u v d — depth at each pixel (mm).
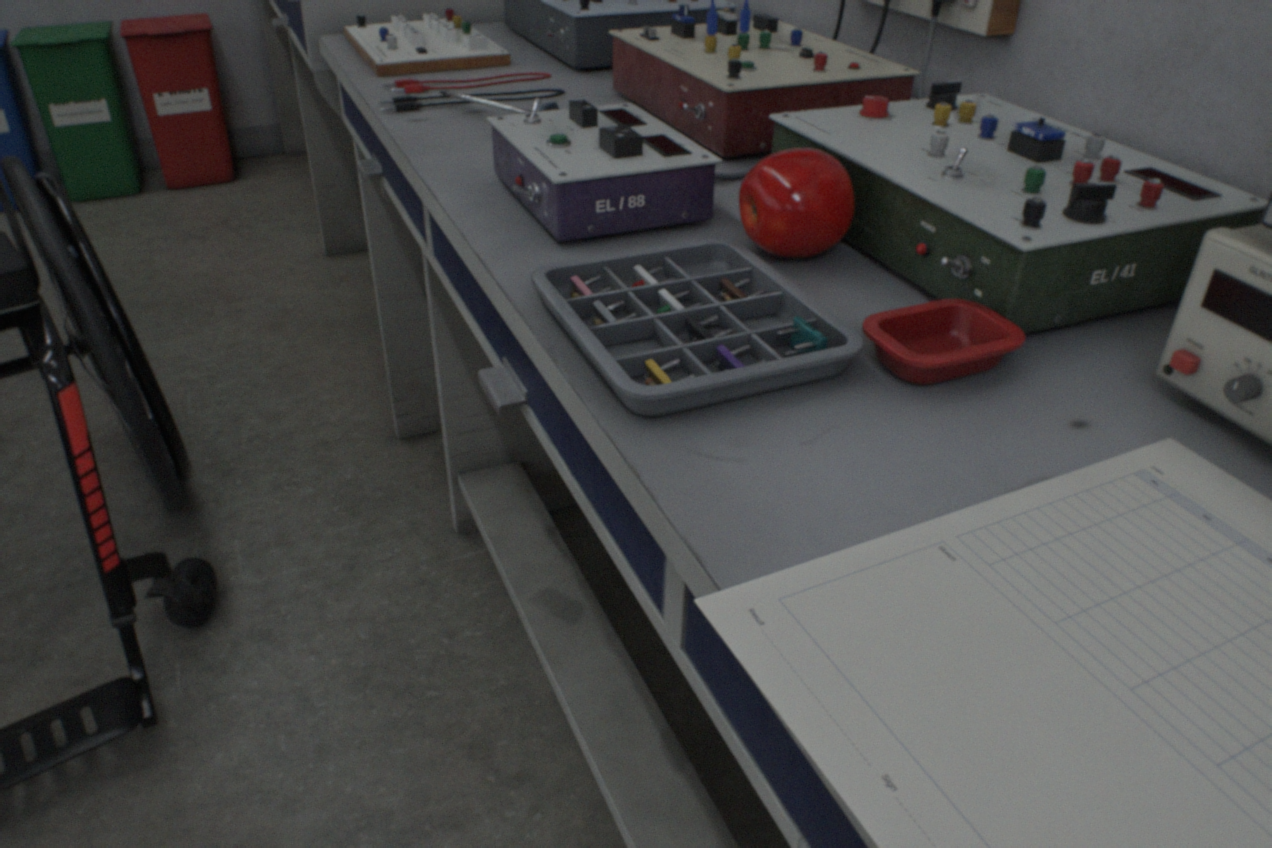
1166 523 447
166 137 2797
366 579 1461
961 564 421
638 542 556
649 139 752
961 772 330
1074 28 890
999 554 427
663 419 517
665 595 529
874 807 318
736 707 469
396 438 1782
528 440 1514
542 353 591
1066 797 321
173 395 1897
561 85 1117
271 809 1123
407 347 1688
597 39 1151
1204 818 314
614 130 726
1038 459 491
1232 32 749
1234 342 491
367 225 1544
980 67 1013
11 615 1378
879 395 542
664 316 583
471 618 1396
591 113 778
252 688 1277
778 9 1341
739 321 579
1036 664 372
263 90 3079
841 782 326
